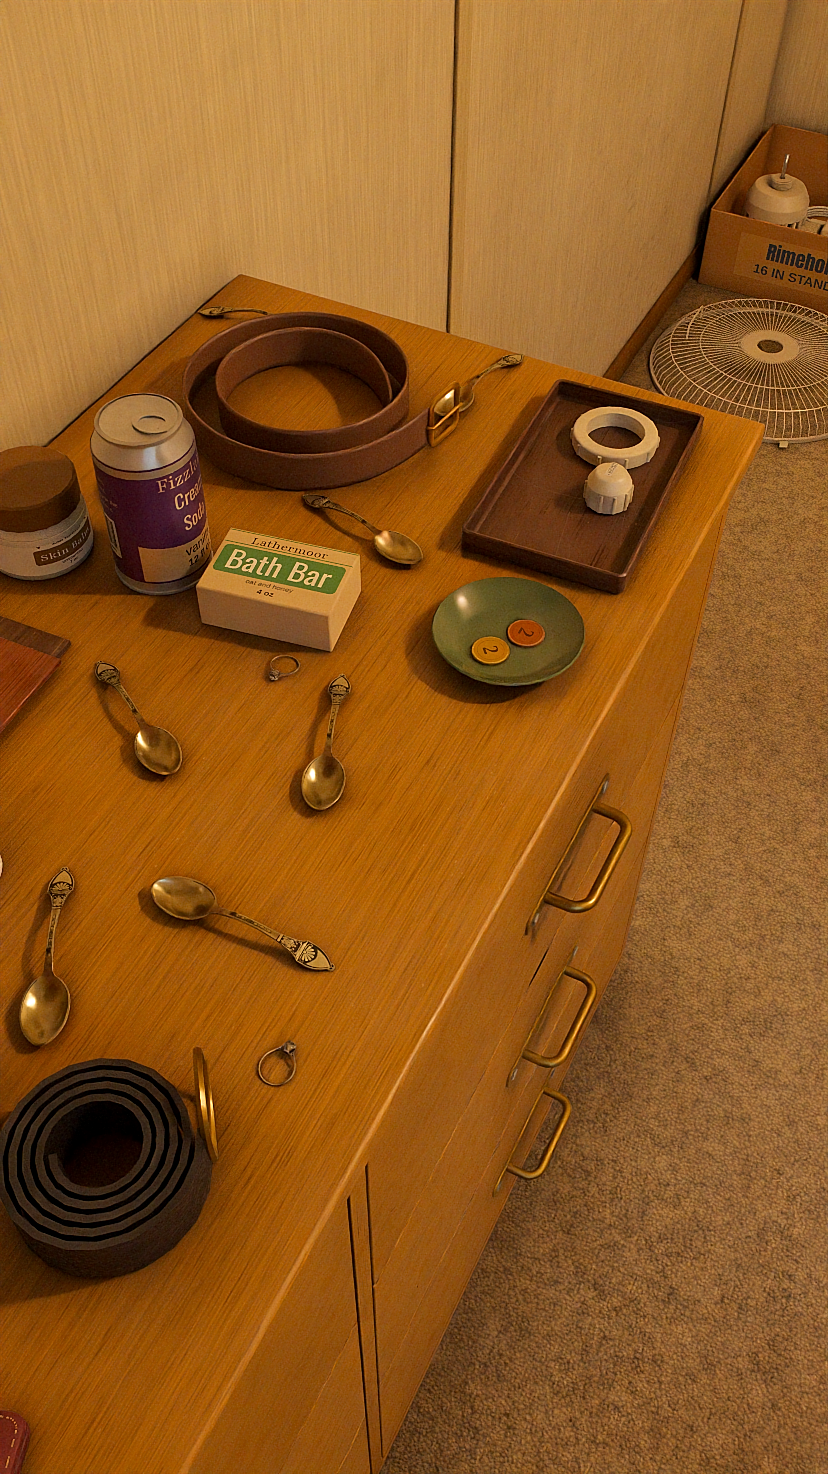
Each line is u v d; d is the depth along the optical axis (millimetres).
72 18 892
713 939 1723
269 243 1220
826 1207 1496
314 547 885
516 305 1883
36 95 886
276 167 1186
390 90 1327
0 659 850
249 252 1195
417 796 792
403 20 1301
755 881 1783
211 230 1128
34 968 714
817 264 2611
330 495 973
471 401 1037
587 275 2137
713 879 1784
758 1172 1521
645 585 913
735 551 2214
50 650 862
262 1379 676
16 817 780
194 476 855
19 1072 675
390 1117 676
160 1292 605
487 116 1563
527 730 827
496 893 748
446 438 1018
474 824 779
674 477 962
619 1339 1402
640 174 2206
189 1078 673
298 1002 702
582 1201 1498
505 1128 1195
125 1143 651
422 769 806
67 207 953
